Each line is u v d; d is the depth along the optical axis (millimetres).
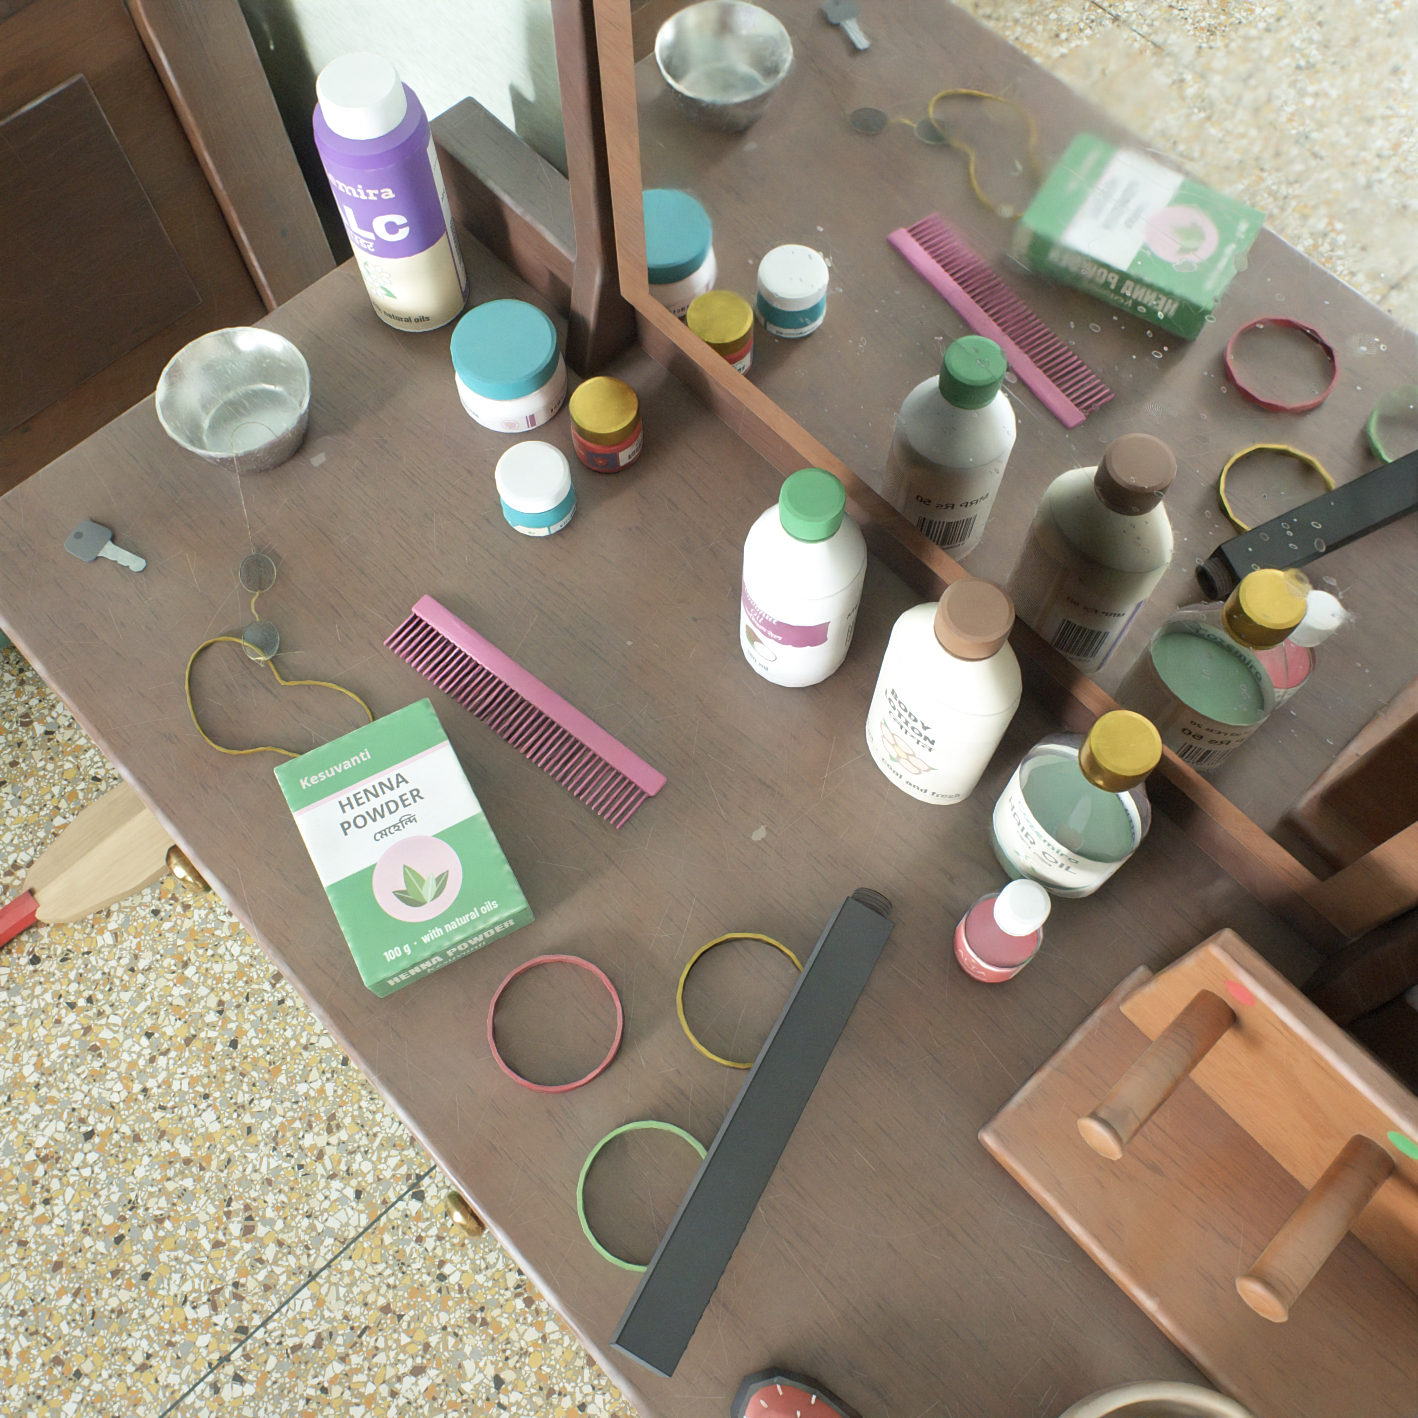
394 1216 1253
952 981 674
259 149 1071
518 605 756
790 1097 612
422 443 798
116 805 1380
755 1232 630
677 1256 574
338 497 784
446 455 795
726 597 757
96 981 1339
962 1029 665
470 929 651
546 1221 632
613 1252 627
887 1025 666
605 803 711
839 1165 641
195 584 763
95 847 1355
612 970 677
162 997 1332
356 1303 1225
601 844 702
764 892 692
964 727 608
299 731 728
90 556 768
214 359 792
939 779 672
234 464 768
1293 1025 518
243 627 752
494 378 759
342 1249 1242
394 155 702
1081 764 567
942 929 684
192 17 951
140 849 1363
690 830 705
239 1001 1330
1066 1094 635
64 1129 1285
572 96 645
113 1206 1258
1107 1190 619
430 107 938
